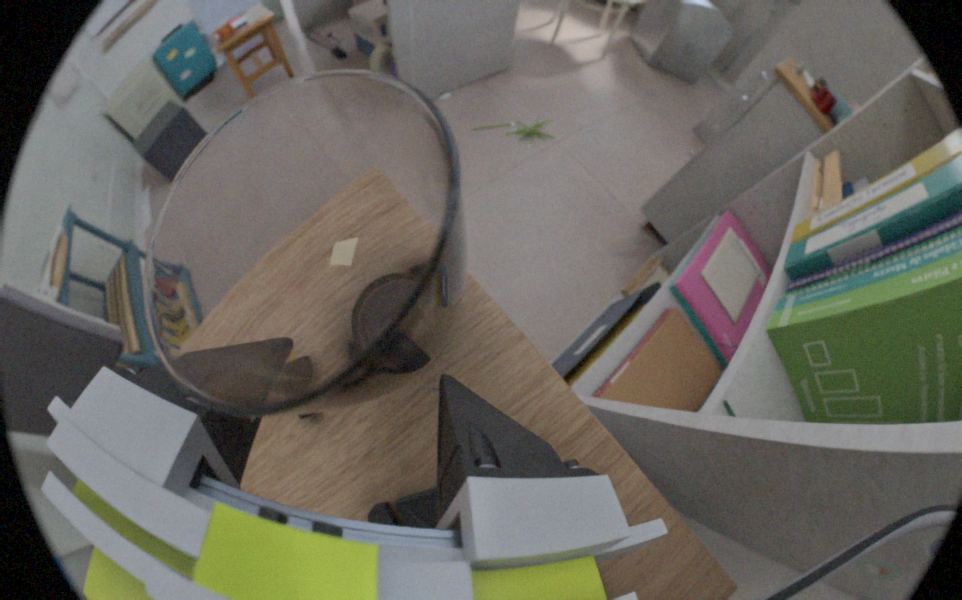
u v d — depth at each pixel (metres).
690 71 1.341
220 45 0.601
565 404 0.194
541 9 1.431
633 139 1.195
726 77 1.569
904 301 0.063
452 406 0.098
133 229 0.739
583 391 0.519
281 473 0.161
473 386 0.190
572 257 1.027
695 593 0.168
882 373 0.093
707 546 0.266
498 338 0.198
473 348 0.195
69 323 0.125
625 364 0.522
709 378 0.529
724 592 0.169
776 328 0.192
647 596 0.167
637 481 0.188
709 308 0.534
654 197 0.924
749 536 0.190
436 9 0.673
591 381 0.524
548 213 1.051
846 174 0.265
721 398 0.187
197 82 0.954
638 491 0.187
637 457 0.361
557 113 1.168
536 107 1.162
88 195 0.382
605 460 0.189
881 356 0.092
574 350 0.790
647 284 0.915
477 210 1.022
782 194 0.444
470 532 0.053
